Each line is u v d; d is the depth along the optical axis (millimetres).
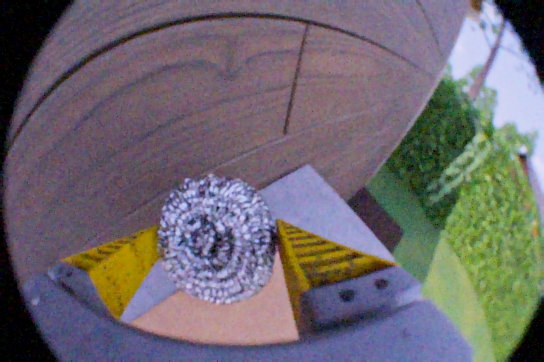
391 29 150
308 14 94
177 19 53
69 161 52
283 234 86
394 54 226
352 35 146
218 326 153
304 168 309
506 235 707
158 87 79
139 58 56
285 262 72
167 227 89
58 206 53
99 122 61
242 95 131
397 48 199
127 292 53
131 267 63
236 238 89
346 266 53
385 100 350
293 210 259
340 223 259
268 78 133
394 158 1873
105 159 80
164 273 176
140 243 76
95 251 52
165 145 115
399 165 1847
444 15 149
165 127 105
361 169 841
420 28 173
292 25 99
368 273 55
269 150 219
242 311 169
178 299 160
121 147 86
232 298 91
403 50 213
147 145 103
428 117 1344
